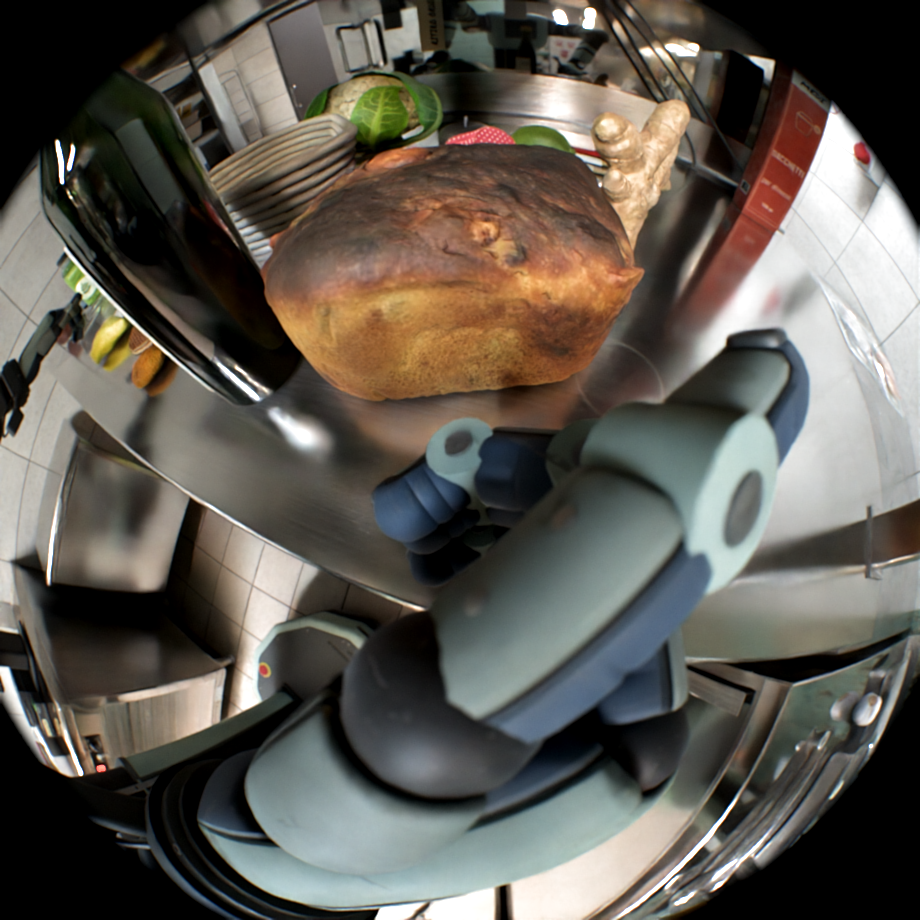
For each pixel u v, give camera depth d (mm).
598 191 94
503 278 89
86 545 470
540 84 261
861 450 119
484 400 158
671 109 79
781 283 188
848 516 107
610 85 217
